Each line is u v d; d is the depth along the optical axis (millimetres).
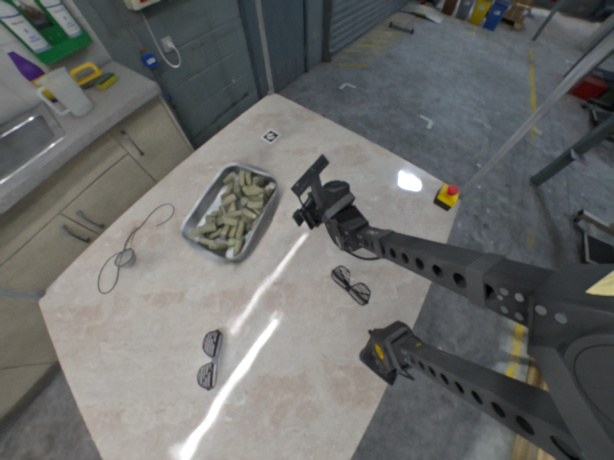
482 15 3447
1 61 670
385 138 1926
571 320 85
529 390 149
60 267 816
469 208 1557
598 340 70
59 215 736
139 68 1100
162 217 734
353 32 2806
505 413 156
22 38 661
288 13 1816
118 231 710
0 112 719
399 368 343
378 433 953
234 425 460
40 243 712
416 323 1190
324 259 653
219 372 513
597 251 1244
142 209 752
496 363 1066
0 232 594
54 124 713
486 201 1588
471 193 1625
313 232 697
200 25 1259
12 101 732
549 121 2142
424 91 2326
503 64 2805
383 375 452
